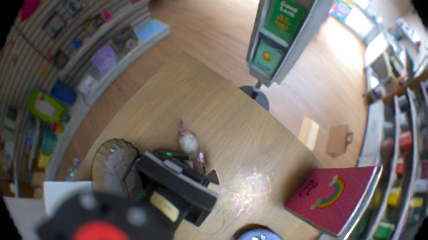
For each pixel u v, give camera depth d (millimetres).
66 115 1028
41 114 736
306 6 272
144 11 1396
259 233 207
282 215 243
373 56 1256
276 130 301
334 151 1027
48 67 650
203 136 298
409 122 468
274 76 614
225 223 242
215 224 241
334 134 1123
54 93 795
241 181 270
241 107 318
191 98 325
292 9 312
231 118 310
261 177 271
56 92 820
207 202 119
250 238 202
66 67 795
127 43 1281
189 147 247
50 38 472
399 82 607
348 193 124
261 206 252
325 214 132
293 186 262
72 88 1185
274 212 246
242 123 307
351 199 109
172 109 317
